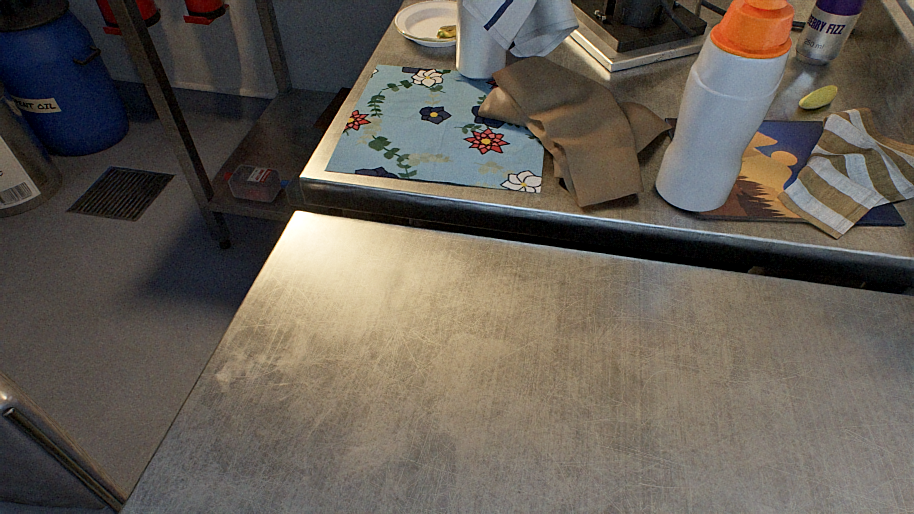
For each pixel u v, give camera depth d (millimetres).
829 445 463
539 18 761
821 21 763
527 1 710
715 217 597
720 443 464
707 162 560
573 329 538
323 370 509
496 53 748
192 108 2315
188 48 2121
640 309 554
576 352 521
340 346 526
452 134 697
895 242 575
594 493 437
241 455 458
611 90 765
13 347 1595
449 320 545
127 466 1369
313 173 650
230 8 1970
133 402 1480
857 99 745
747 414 481
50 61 1907
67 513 870
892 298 563
